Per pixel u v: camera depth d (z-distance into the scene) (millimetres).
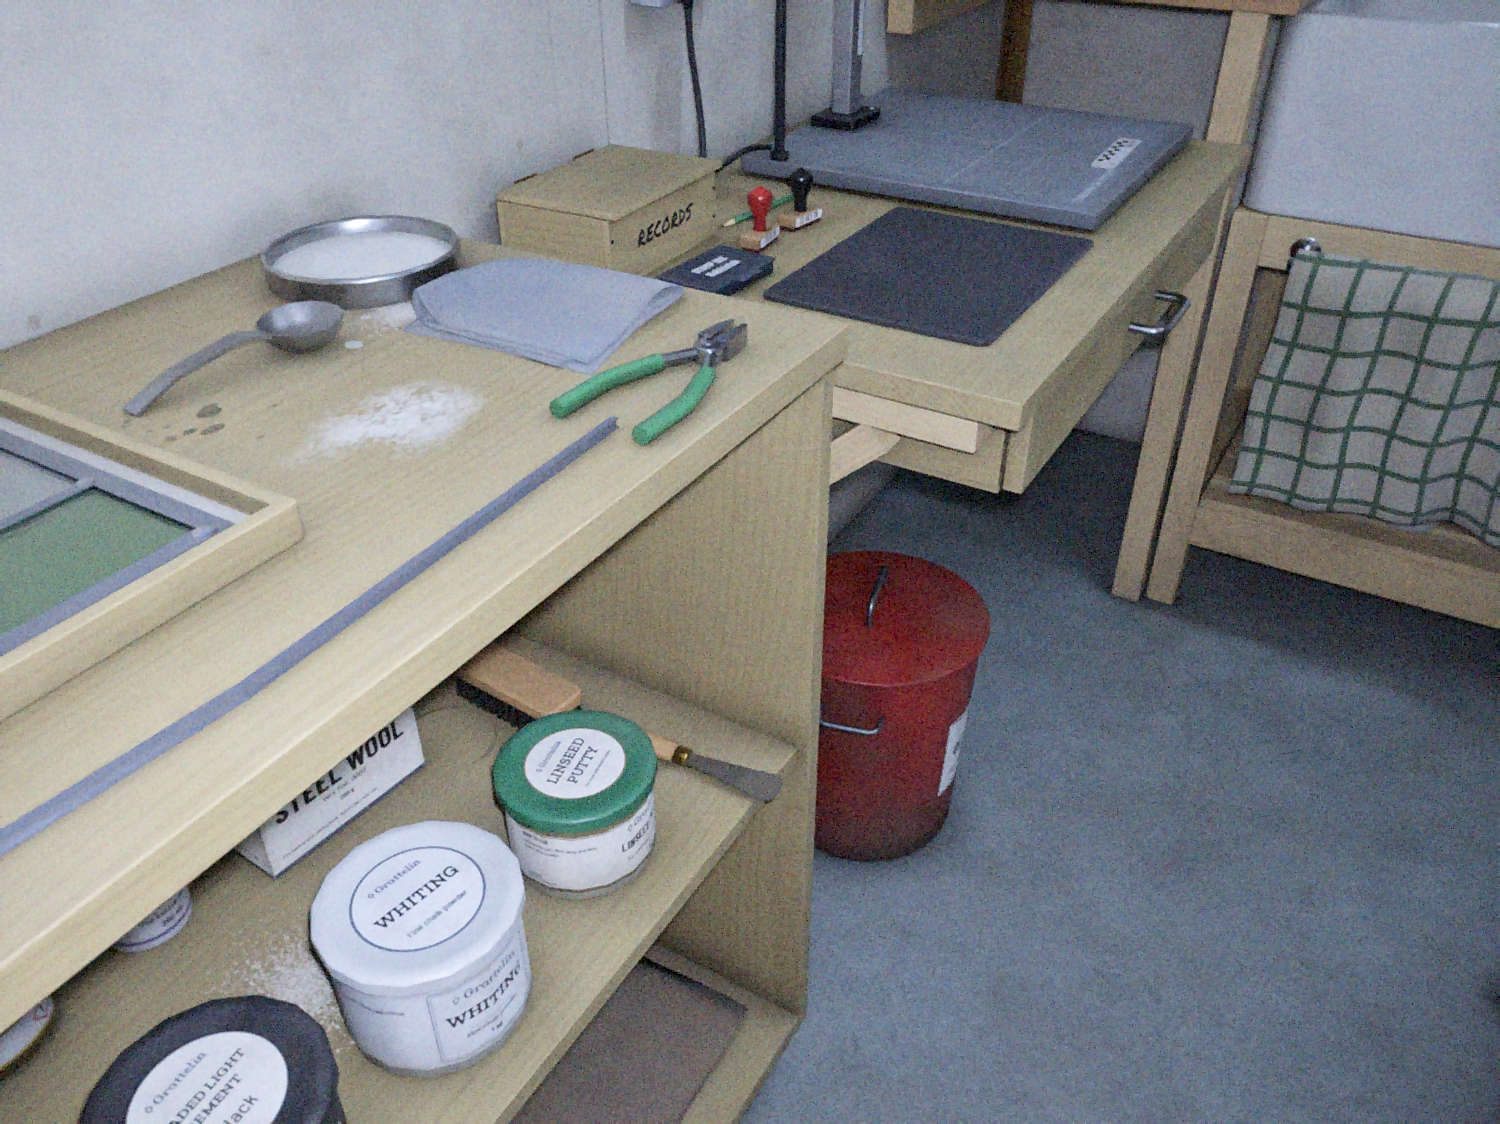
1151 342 2317
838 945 1413
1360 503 1651
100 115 793
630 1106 1136
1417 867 1507
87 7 765
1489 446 1547
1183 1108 1241
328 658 510
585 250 1081
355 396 718
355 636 523
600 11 1194
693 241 1193
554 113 1177
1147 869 1507
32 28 741
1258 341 2163
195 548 541
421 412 701
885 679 1331
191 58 836
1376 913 1448
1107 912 1451
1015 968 1385
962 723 1454
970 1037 1311
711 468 913
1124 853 1529
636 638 1060
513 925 742
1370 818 1577
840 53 1454
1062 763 1665
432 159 1057
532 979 825
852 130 1470
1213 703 1769
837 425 1080
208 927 863
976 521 2190
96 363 759
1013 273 1120
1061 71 2161
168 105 831
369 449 663
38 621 507
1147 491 1872
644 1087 1151
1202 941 1415
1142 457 1849
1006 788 1626
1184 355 1737
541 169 1185
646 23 1261
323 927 736
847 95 1475
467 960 716
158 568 528
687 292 855
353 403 711
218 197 885
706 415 696
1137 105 2122
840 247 1181
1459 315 1463
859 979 1374
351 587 554
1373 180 1526
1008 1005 1344
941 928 1433
